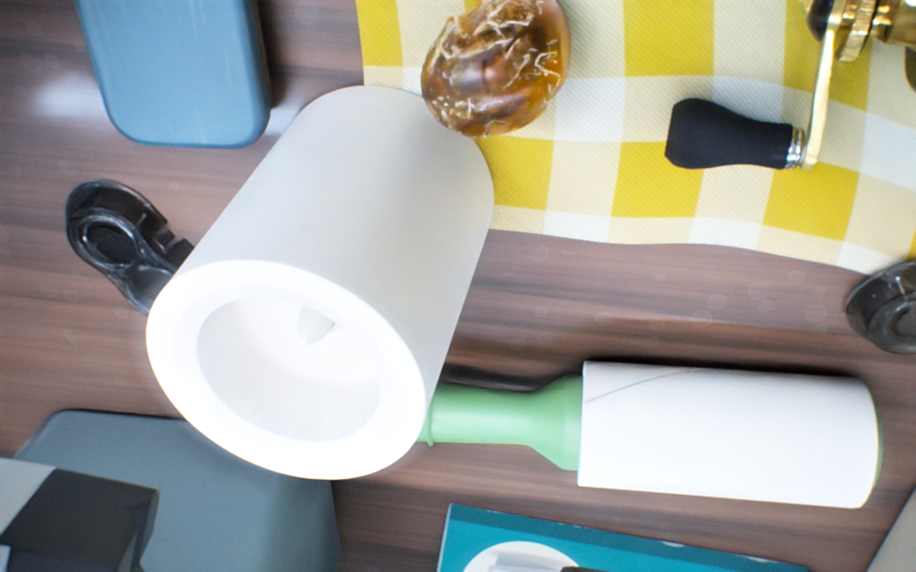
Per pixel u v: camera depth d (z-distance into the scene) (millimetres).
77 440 394
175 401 253
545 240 324
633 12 269
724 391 320
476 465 402
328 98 293
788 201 297
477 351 361
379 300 220
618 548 408
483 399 340
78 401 413
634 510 405
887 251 306
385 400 237
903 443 359
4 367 405
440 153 276
